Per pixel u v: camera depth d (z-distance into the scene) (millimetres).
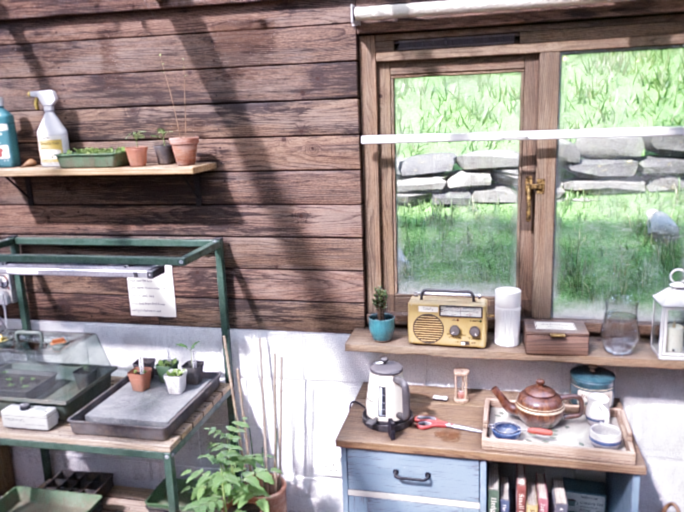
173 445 2045
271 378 2489
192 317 2505
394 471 1976
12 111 2553
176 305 2509
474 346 2114
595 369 2126
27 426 2158
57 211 2538
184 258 2093
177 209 2418
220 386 2445
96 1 2278
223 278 2389
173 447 2045
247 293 2430
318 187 2274
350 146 2216
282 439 2534
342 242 2300
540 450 1852
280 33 2187
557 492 1980
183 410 2148
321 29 2153
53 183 2514
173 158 2314
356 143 2209
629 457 1792
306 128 2238
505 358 2091
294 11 2160
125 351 2609
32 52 2412
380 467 1988
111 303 2576
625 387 2183
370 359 2372
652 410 2179
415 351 2155
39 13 2338
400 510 2005
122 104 2376
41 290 2637
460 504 1953
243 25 2209
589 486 2204
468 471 1923
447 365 2309
